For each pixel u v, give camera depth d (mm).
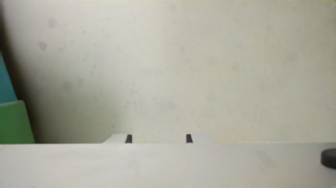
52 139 347
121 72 297
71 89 323
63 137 341
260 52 248
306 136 250
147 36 280
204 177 64
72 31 307
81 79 315
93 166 69
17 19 328
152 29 277
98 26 295
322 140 246
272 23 241
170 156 74
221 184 61
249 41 250
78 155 75
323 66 235
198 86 273
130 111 303
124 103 304
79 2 297
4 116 151
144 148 78
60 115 335
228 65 260
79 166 69
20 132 156
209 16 257
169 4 266
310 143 81
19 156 74
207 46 263
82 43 306
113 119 312
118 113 309
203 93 273
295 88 245
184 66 274
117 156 74
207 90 271
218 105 270
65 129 337
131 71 293
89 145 81
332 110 239
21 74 342
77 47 309
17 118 156
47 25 316
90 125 324
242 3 245
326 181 62
